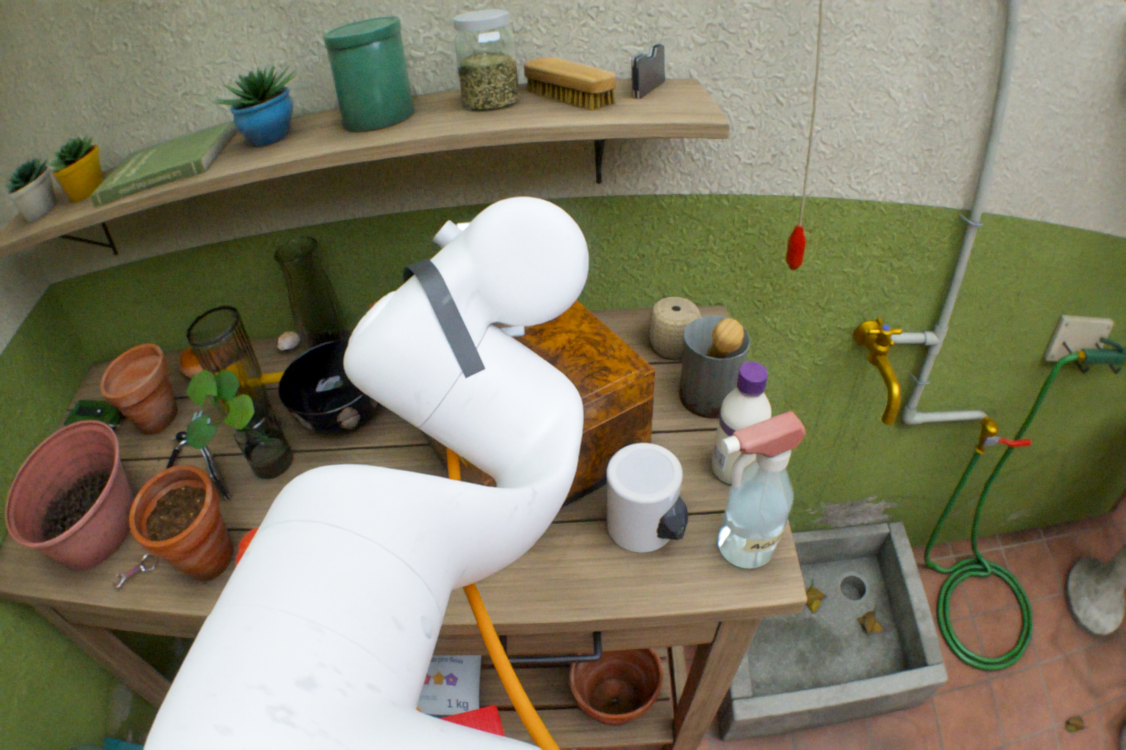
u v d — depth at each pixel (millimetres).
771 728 1330
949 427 1290
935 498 1487
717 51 754
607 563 762
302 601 205
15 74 676
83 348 1120
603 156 885
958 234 931
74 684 983
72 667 989
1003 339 1094
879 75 747
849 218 935
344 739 174
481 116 712
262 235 970
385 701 199
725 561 747
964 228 920
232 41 723
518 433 372
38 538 785
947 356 1137
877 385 1202
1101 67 621
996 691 1320
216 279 1028
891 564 1503
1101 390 1181
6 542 840
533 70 722
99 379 1096
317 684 185
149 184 717
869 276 1015
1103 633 1305
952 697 1342
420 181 915
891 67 733
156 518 734
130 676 1061
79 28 652
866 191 895
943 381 1187
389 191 925
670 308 948
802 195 836
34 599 777
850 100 785
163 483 760
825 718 1314
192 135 787
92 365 1132
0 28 603
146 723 1199
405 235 983
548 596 739
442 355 357
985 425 1189
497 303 364
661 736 1209
